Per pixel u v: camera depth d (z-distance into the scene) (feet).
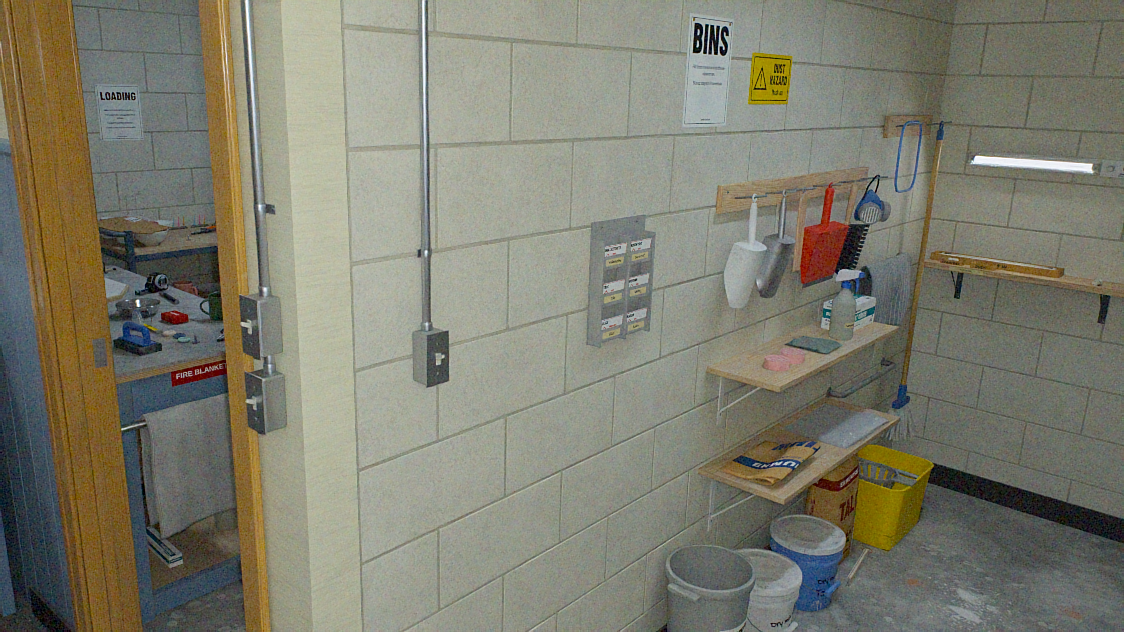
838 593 10.074
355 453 5.317
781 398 9.898
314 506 5.160
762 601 8.678
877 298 10.643
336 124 4.752
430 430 5.763
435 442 5.834
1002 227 11.742
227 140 4.776
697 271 7.945
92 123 14.215
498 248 5.907
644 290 7.157
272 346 4.907
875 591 10.141
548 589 7.159
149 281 11.276
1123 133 10.660
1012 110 11.401
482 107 5.540
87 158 7.268
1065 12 10.822
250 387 4.994
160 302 10.335
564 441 6.919
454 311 5.711
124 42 14.339
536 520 6.846
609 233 6.799
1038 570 10.717
